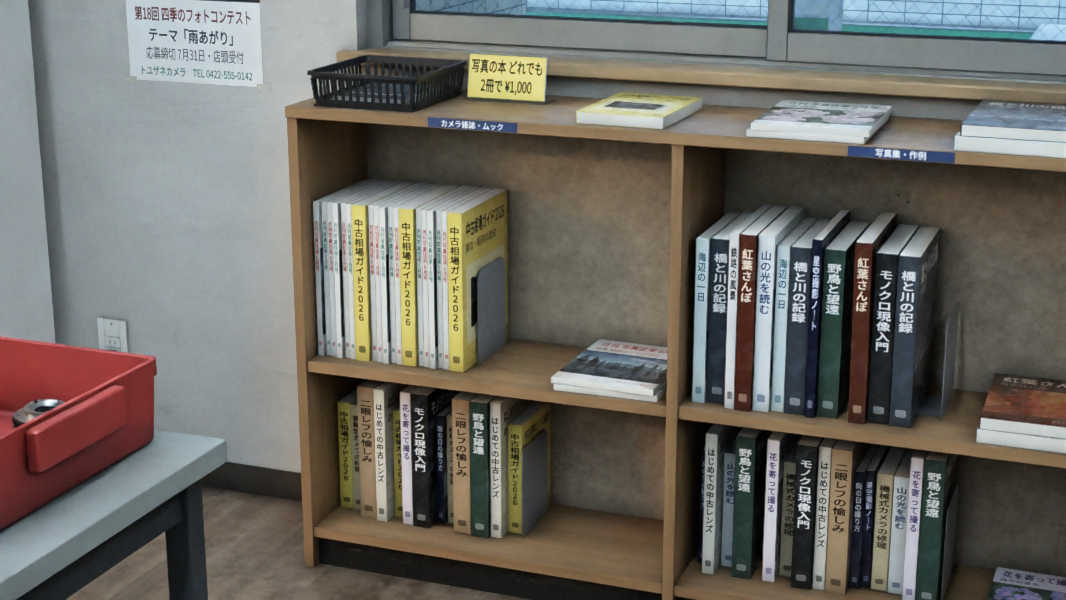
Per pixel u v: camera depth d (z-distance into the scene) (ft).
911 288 8.735
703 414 9.203
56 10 11.093
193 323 11.333
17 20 10.829
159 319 11.424
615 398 9.391
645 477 10.380
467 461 10.071
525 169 10.146
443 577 10.136
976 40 9.227
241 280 11.110
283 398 11.227
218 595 10.007
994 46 9.187
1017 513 9.597
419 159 10.383
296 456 11.307
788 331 9.034
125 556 5.464
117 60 11.022
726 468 9.617
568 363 9.755
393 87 9.395
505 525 10.183
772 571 9.554
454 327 9.753
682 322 9.156
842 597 9.385
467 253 9.690
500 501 10.075
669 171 9.823
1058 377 9.318
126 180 11.235
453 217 9.576
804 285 8.937
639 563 9.810
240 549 10.630
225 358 11.312
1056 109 8.715
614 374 9.564
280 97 10.658
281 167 10.785
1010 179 9.140
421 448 10.163
